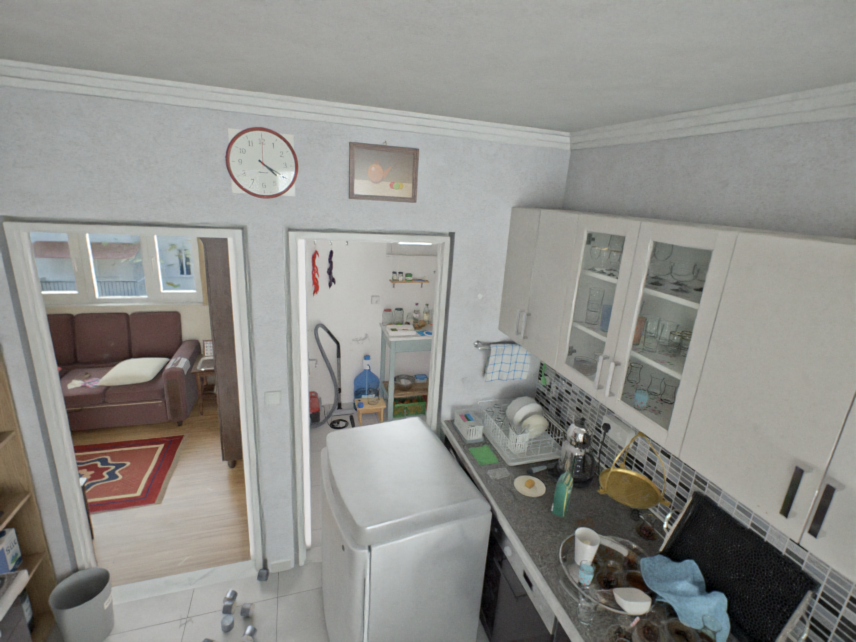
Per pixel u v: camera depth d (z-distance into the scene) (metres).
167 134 1.747
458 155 2.150
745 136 1.438
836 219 1.203
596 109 1.641
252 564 2.554
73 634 1.980
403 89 1.530
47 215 1.700
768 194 1.373
